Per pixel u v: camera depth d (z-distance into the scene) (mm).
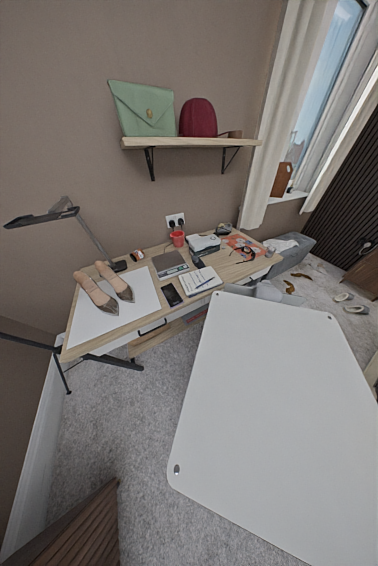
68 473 660
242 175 928
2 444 555
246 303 431
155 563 498
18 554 400
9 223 306
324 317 384
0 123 385
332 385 270
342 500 175
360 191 1377
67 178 533
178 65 476
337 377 279
